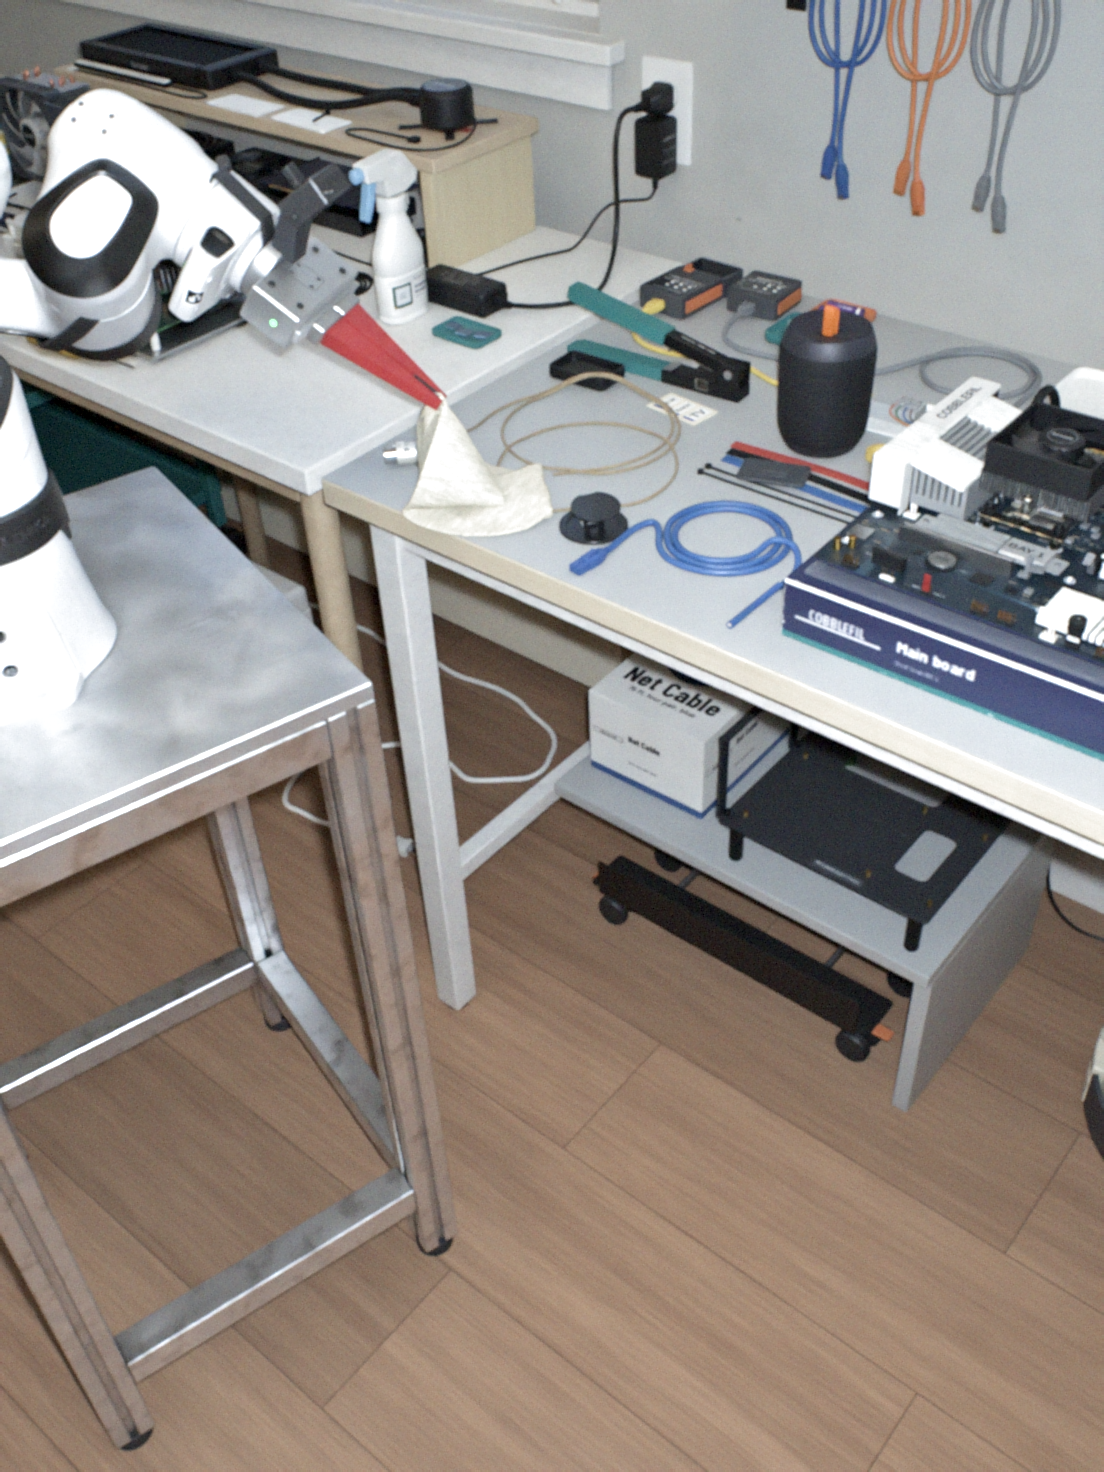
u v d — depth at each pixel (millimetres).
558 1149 1624
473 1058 1727
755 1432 1371
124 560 1187
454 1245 1537
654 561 1176
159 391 1462
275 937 1674
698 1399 1398
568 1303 1480
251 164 1932
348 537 2438
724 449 1317
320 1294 1500
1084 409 1341
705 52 1589
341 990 1819
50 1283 1183
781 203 1626
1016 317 1513
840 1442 1360
